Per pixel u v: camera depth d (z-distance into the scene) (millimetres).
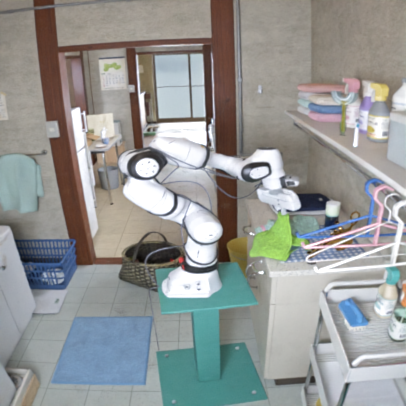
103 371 1899
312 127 1487
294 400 1690
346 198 1970
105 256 3124
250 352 2040
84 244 2909
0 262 1923
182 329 2249
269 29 2288
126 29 2270
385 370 997
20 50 2296
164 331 2233
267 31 2293
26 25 2227
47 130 2499
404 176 884
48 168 2652
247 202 2161
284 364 1714
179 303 1503
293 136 2594
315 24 2190
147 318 2343
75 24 2242
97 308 2454
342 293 1380
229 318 2340
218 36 2297
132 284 2728
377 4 1370
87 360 1977
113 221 3789
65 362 1955
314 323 1603
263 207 2087
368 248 1613
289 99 2486
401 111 973
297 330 1618
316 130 1435
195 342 1699
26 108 2465
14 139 2554
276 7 2226
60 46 2295
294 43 2327
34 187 2657
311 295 1535
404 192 806
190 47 5450
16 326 2008
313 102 1632
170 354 2025
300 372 1746
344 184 1989
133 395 1749
